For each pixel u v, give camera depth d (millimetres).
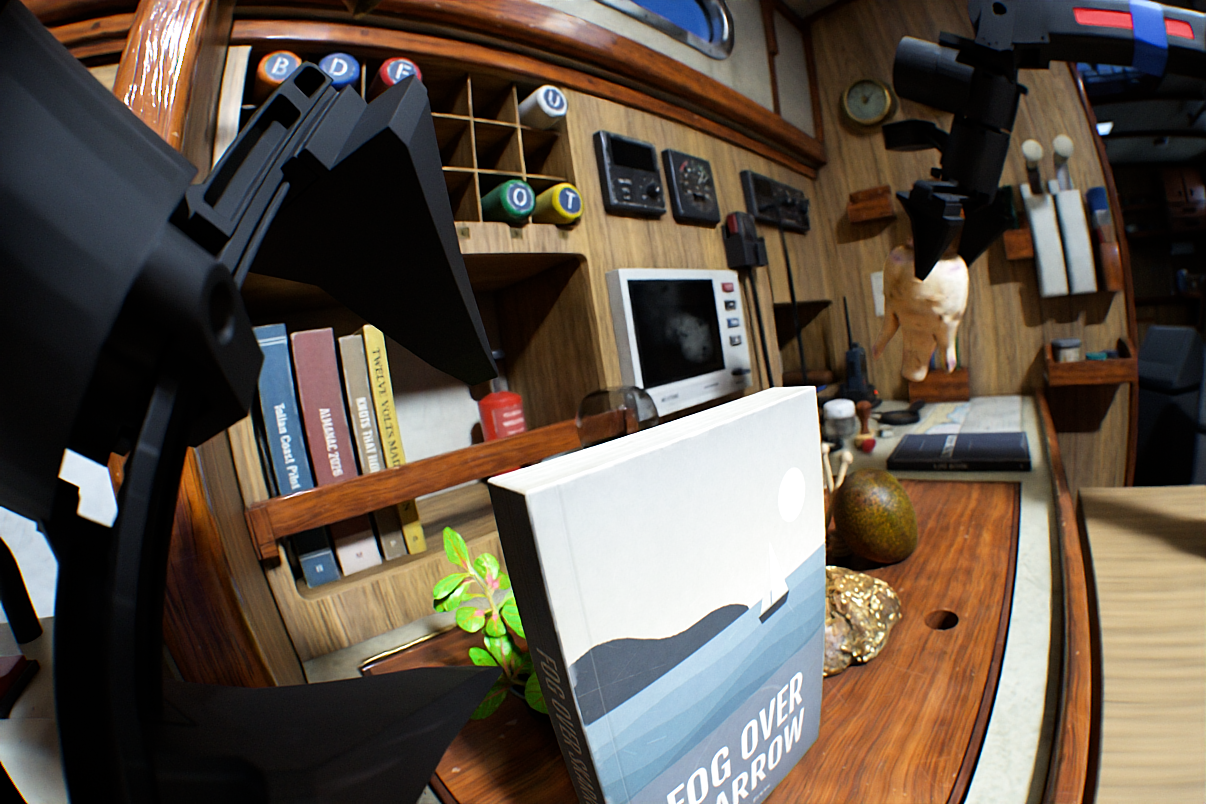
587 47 520
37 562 144
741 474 150
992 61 265
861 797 153
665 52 655
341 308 578
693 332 659
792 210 936
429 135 90
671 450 129
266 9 273
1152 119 1113
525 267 591
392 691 68
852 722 207
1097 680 158
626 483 118
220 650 107
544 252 527
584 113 574
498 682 256
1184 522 221
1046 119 639
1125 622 177
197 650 101
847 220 1066
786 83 948
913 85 307
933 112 831
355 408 413
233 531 207
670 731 127
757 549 156
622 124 623
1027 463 457
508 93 525
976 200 324
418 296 109
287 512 317
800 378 1154
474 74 479
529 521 101
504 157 550
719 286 715
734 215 758
